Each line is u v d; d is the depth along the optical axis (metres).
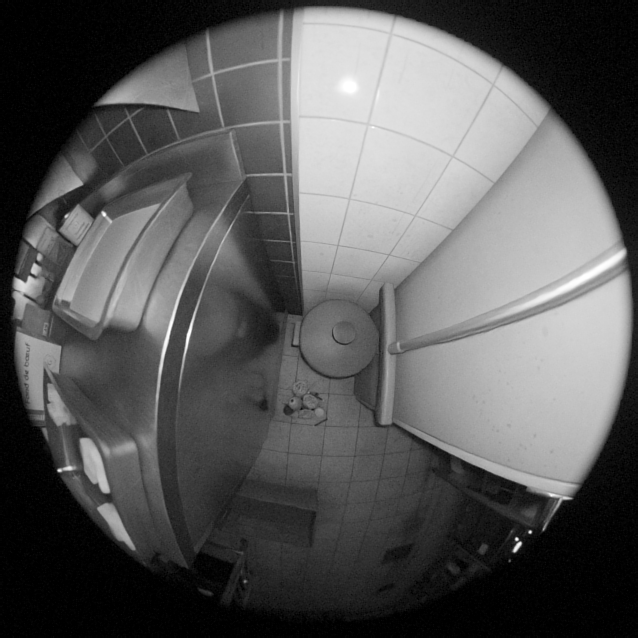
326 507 0.696
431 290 0.389
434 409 0.302
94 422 0.064
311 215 0.344
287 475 0.768
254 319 0.459
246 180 0.249
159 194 0.167
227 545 0.438
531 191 0.092
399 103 0.105
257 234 0.380
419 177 0.214
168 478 0.101
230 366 0.326
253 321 0.453
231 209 0.234
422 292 0.430
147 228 0.117
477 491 0.587
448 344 0.306
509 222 0.151
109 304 0.087
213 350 0.256
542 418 0.076
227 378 0.312
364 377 0.828
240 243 0.303
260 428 0.578
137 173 0.152
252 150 0.195
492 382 0.179
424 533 0.554
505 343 0.169
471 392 0.217
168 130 0.112
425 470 0.804
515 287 0.156
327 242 0.429
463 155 0.144
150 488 0.077
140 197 0.159
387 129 0.149
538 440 0.068
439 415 0.281
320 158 0.214
